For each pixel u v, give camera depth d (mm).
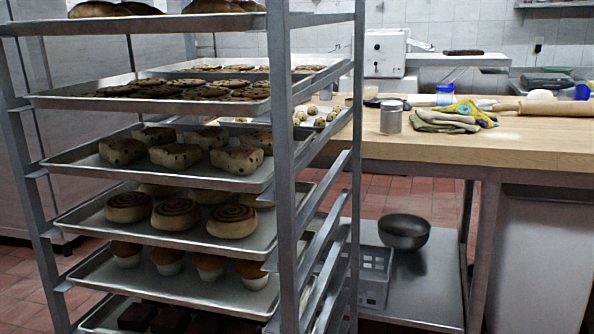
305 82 881
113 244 947
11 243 2706
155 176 749
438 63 3268
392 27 3949
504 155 1253
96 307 1030
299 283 896
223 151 792
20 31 738
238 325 926
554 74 3342
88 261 959
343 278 1320
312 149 861
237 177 770
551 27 3579
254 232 841
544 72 3663
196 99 746
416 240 1917
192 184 734
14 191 2408
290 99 626
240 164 766
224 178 705
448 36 3834
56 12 2203
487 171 1322
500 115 1628
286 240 688
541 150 1219
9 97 781
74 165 793
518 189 1465
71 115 2344
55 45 2212
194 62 1314
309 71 1058
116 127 2685
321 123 1497
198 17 624
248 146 823
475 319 1484
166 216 833
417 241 1921
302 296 1056
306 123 1590
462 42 3816
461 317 1579
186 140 955
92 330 932
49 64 2187
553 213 1406
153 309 986
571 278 1464
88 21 683
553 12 3541
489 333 1650
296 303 738
